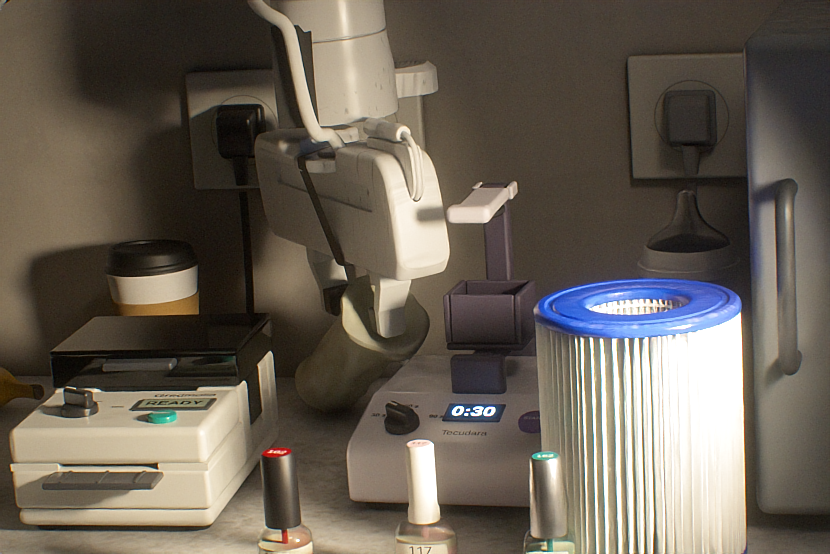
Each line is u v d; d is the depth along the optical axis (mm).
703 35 1344
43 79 1458
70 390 1163
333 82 1226
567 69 1370
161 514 1138
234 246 1454
